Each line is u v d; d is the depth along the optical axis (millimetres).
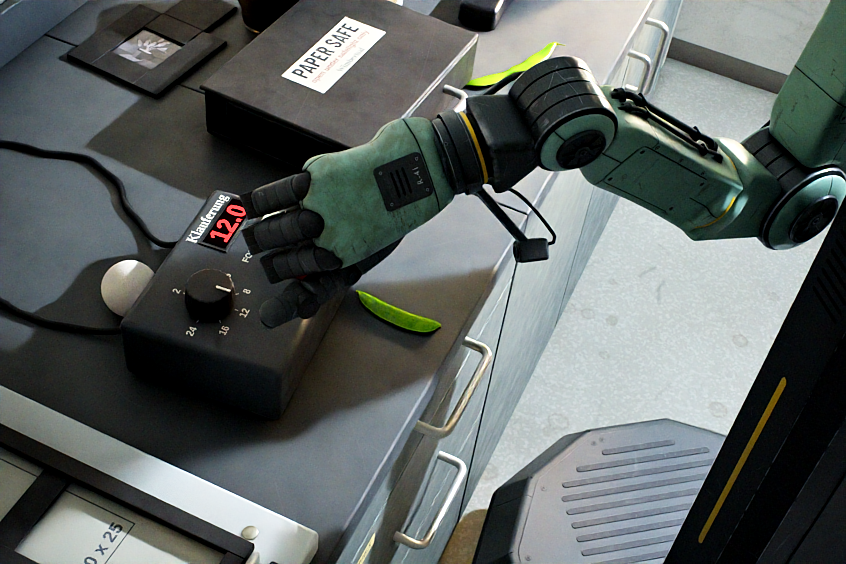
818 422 983
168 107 1176
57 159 1102
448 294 1031
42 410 864
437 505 1436
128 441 883
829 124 999
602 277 2273
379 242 819
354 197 803
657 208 979
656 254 2338
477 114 836
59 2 1245
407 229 832
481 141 832
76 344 945
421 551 1454
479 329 1234
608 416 2026
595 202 1890
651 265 2313
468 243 1081
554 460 1628
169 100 1184
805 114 1015
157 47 1241
